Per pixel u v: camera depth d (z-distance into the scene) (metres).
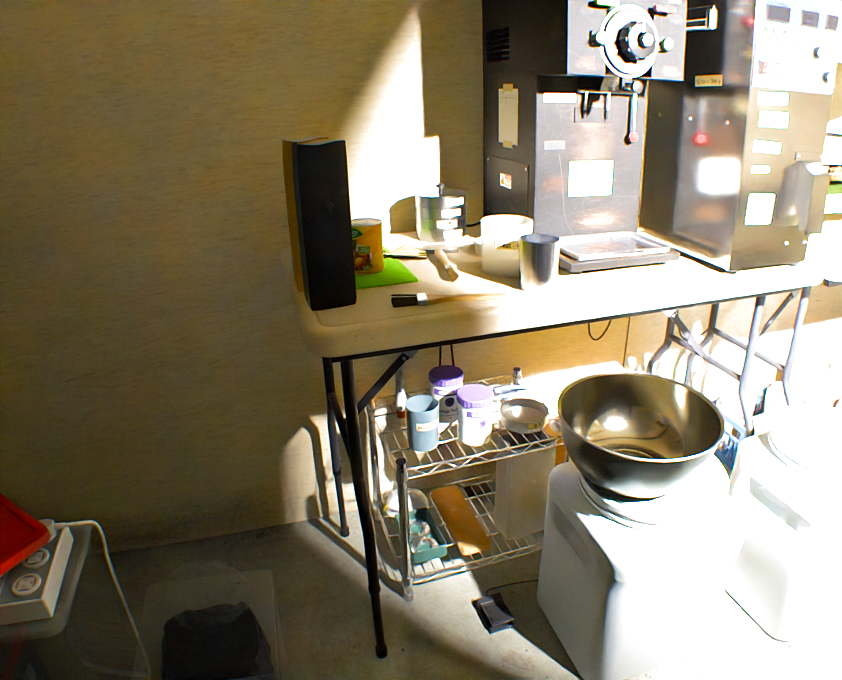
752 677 1.205
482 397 1.377
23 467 1.467
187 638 1.093
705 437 1.159
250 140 1.334
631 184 1.265
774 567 1.272
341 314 0.984
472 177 1.535
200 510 1.690
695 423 1.203
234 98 1.284
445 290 1.080
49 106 1.159
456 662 1.329
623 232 1.300
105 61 1.160
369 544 1.183
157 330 1.445
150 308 1.417
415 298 1.016
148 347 1.454
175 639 1.089
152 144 1.268
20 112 1.142
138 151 1.264
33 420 1.427
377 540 1.743
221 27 1.209
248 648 1.077
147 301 1.408
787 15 0.928
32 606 0.765
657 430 1.277
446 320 0.964
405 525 1.404
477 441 1.408
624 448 1.270
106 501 1.585
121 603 1.485
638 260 1.157
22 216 1.231
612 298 1.047
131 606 1.477
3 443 1.423
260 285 1.483
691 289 1.097
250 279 1.469
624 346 1.920
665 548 1.062
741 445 1.376
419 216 1.401
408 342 0.959
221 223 1.391
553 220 1.244
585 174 1.222
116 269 1.353
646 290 1.066
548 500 1.332
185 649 1.067
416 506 1.699
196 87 1.247
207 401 1.563
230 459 1.653
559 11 0.977
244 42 1.239
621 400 1.313
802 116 1.032
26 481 1.485
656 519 1.055
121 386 1.471
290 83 1.308
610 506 1.106
